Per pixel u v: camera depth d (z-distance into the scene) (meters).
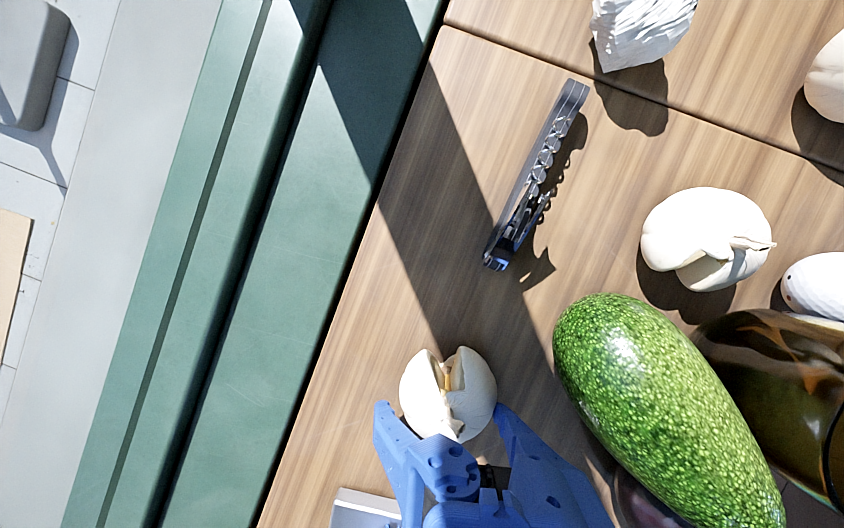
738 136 0.188
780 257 0.192
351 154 0.201
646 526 0.159
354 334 0.208
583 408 0.153
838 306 0.159
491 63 0.192
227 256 0.199
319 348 0.223
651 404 0.131
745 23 0.184
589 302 0.165
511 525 0.093
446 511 0.095
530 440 0.150
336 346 0.210
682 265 0.164
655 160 0.191
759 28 0.183
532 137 0.194
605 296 0.165
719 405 0.129
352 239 0.206
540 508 0.097
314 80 0.199
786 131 0.186
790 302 0.178
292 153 0.203
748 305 0.194
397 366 0.208
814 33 0.182
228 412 0.218
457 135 0.196
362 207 0.203
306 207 0.205
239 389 0.216
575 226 0.196
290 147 0.203
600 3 0.169
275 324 0.212
